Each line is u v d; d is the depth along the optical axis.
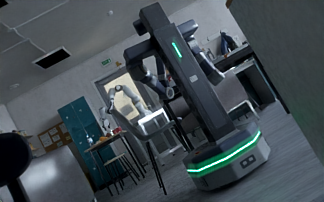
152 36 1.927
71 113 6.200
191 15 6.966
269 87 4.652
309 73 0.829
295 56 0.852
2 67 5.025
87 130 6.151
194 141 5.500
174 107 3.932
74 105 6.217
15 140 1.602
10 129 6.372
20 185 1.631
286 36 0.839
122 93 6.766
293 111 1.085
